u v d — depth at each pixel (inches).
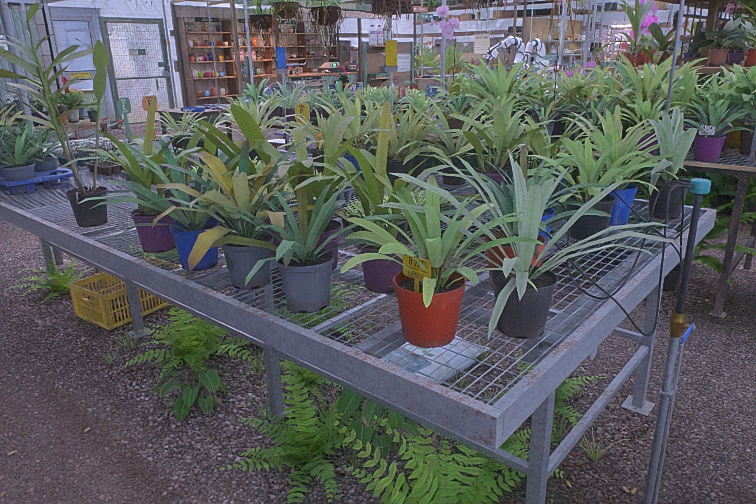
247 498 72.01
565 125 138.40
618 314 49.92
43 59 309.71
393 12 150.86
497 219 40.81
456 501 65.07
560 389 93.36
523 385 37.40
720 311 116.85
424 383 37.87
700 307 121.36
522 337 44.26
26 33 300.98
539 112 137.69
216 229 48.90
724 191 180.97
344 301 116.44
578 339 43.15
